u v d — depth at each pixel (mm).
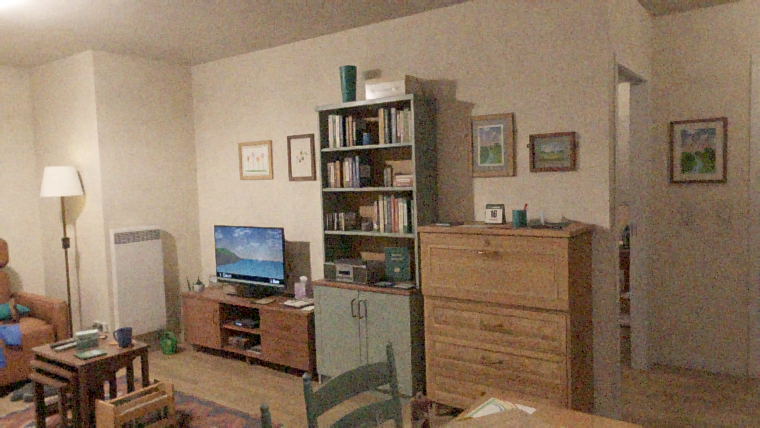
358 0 3357
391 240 3900
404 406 3491
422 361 3524
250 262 4466
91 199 4547
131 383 3268
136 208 4689
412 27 3704
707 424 3137
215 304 4445
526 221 3014
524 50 3271
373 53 3904
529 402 1697
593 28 3040
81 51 4433
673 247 4010
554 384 2867
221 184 4972
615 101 3107
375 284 3600
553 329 2853
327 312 3804
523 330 2945
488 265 3015
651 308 4092
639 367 4004
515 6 3285
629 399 3496
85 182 4583
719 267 3855
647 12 3849
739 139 3736
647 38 3863
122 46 4308
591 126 3081
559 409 1642
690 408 3346
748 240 3747
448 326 3215
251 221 4774
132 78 4651
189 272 5115
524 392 2967
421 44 3673
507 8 3314
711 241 3871
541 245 2835
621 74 3427
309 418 1501
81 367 2970
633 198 3956
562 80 3155
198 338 4607
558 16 3144
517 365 2979
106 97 4475
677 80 3922
